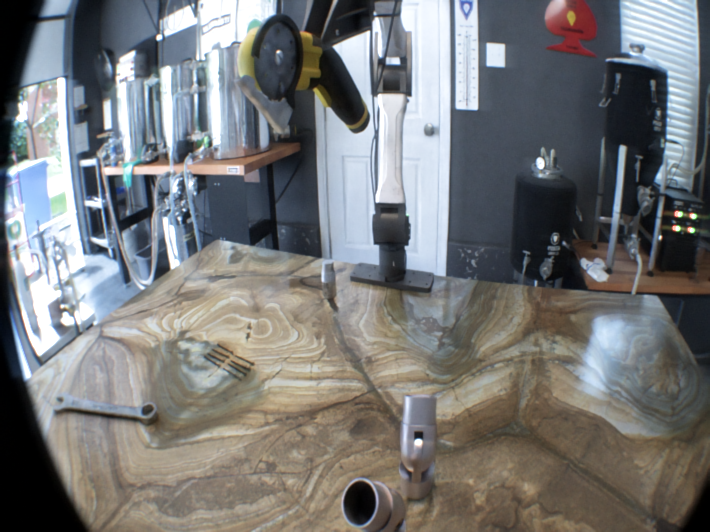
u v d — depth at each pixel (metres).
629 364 0.494
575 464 0.356
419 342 0.623
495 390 0.503
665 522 0.229
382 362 0.577
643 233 1.637
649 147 1.324
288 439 0.428
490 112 2.048
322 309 0.721
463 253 2.236
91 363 0.475
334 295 0.761
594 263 1.601
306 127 2.416
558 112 1.919
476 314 0.692
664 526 0.226
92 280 2.522
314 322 0.679
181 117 2.038
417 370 0.558
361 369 0.562
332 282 0.751
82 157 2.943
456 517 0.327
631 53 1.341
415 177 2.285
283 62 0.334
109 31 2.854
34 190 2.799
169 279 0.807
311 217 2.572
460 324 0.665
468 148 2.141
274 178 2.588
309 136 2.425
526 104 1.970
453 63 2.041
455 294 0.764
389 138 0.758
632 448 0.346
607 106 1.531
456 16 1.954
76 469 0.275
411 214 2.350
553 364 0.536
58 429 0.314
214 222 1.889
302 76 0.373
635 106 1.335
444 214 2.267
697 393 0.376
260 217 2.712
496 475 0.370
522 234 1.680
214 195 1.843
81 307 1.060
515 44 1.902
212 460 0.376
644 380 0.450
